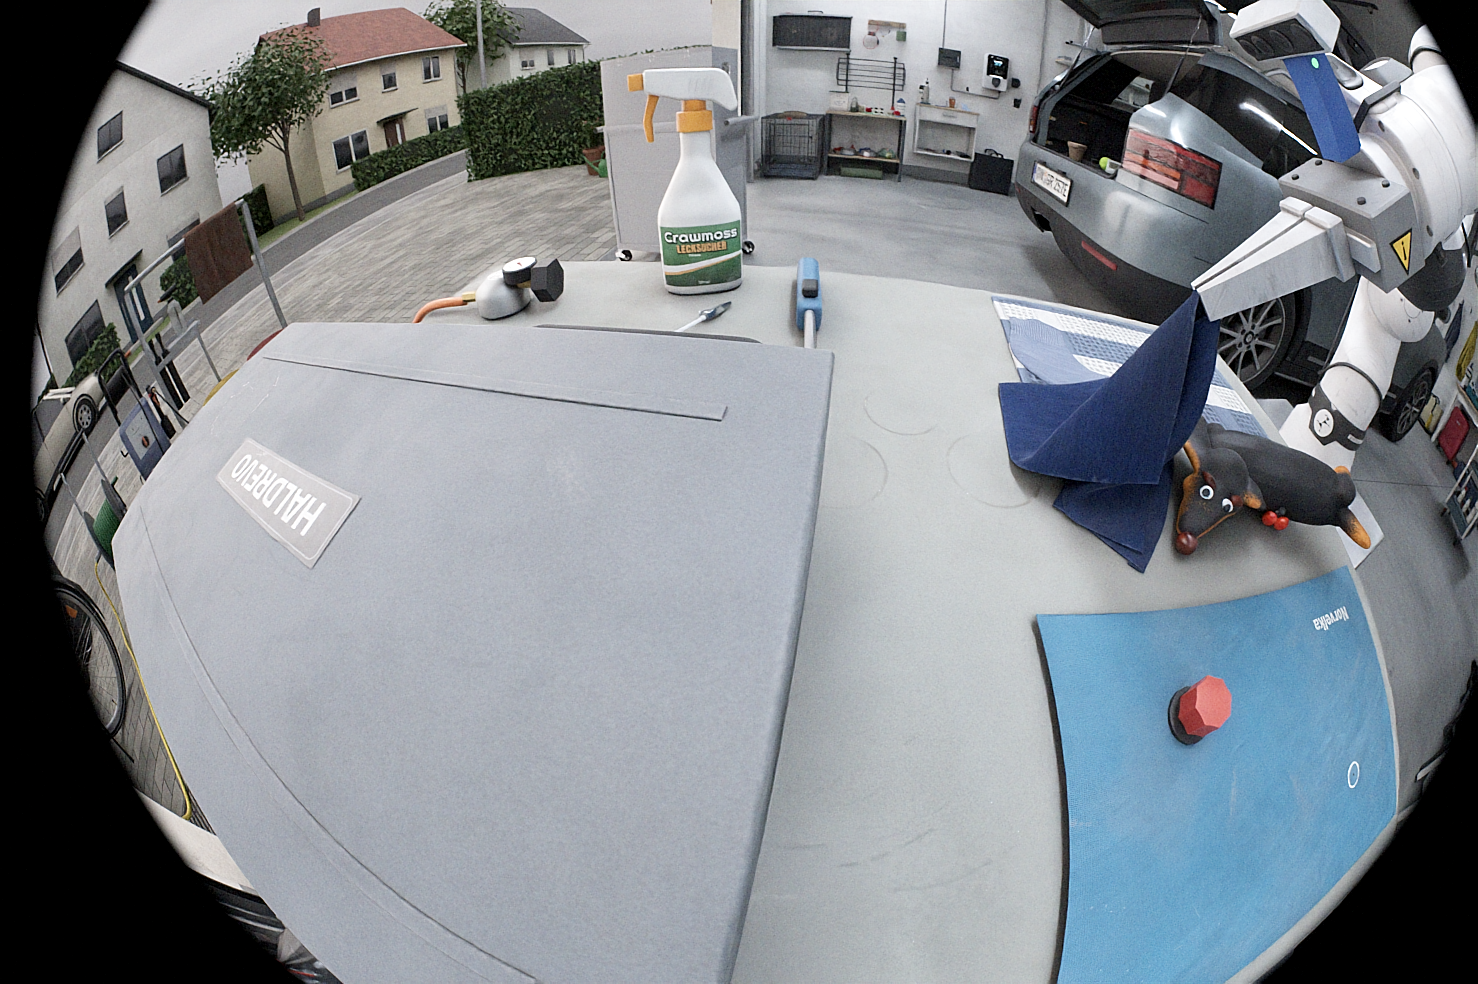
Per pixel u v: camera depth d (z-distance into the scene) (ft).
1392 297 0.532
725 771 0.247
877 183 13.236
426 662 0.276
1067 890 0.285
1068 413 1.016
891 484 0.880
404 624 0.298
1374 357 0.757
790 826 0.421
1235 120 2.821
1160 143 3.541
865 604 0.683
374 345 0.679
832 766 0.487
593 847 0.192
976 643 0.619
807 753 0.502
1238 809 0.250
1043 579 0.698
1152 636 0.548
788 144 14.799
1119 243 4.539
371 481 0.423
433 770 0.206
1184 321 0.581
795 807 0.442
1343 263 0.303
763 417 0.531
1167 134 3.407
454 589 0.336
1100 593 0.661
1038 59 11.046
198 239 2.574
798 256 7.920
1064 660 0.554
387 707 0.234
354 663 0.253
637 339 0.663
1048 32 10.299
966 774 0.461
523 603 0.336
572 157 17.694
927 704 0.550
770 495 0.442
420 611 0.312
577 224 9.940
